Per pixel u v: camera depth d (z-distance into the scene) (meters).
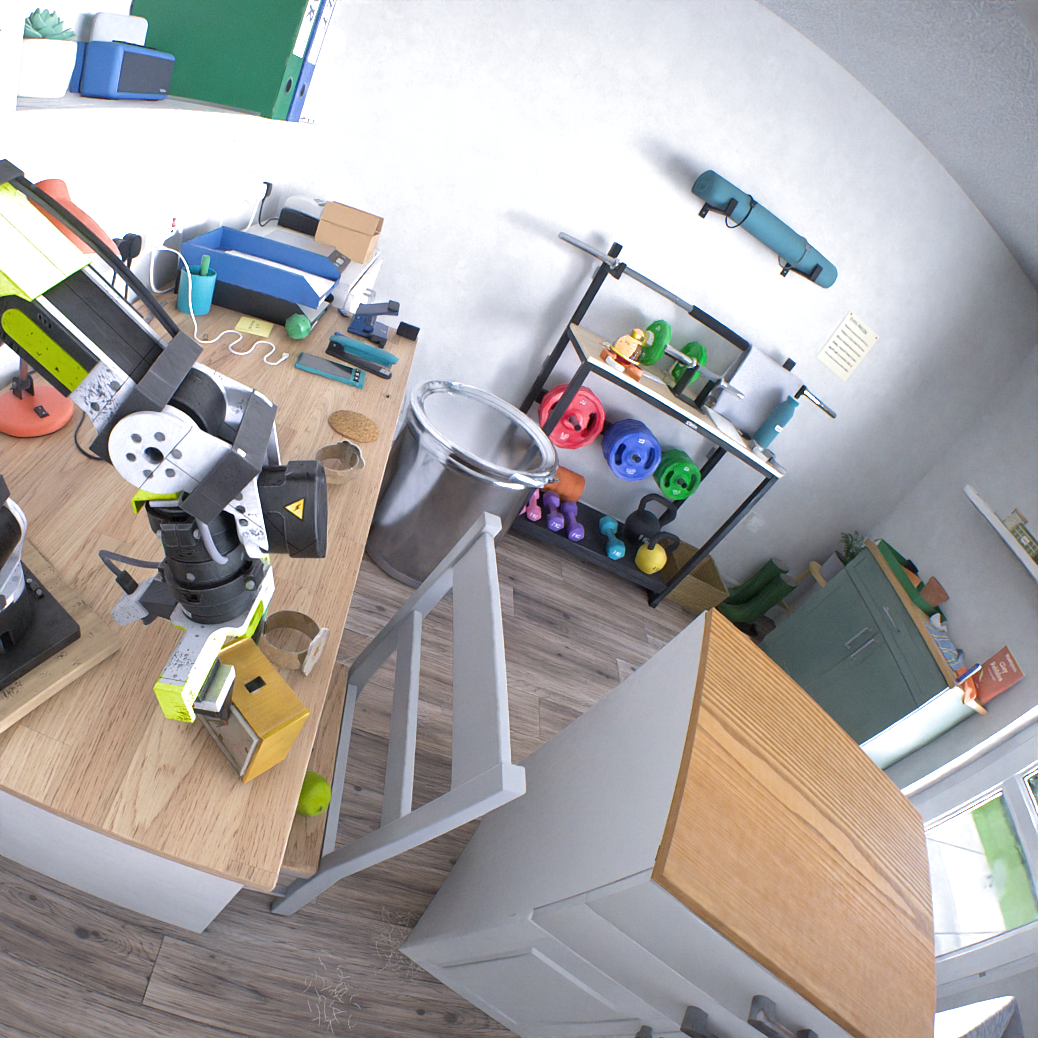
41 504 0.631
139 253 0.917
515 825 1.083
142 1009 0.855
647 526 2.199
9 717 0.442
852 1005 0.429
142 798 0.456
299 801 0.738
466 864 1.167
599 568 2.288
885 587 1.626
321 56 1.307
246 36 0.548
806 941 0.484
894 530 1.908
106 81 0.418
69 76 0.381
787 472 2.020
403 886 1.180
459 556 0.720
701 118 1.170
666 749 0.712
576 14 1.039
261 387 0.958
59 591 0.541
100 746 0.473
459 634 0.640
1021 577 1.179
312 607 0.659
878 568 1.681
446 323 1.986
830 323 1.503
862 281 1.334
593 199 1.500
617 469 2.045
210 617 0.384
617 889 0.565
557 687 1.740
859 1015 0.420
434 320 1.987
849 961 0.474
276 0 0.501
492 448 1.517
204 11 0.519
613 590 2.216
